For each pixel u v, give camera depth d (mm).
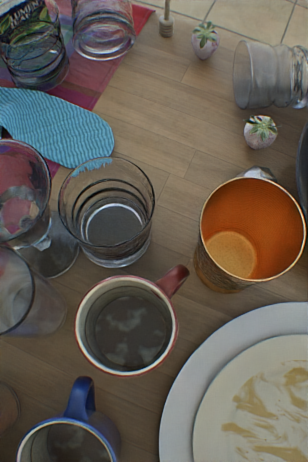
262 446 360
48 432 370
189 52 516
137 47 517
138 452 374
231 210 392
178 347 407
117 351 398
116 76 502
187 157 469
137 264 432
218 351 379
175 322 321
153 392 393
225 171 465
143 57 512
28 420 381
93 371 398
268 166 468
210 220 393
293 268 433
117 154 469
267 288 426
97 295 347
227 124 483
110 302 412
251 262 423
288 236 351
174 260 434
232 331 384
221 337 383
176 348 407
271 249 392
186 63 510
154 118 484
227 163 468
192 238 441
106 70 504
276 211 358
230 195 359
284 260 345
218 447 349
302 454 357
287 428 365
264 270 396
